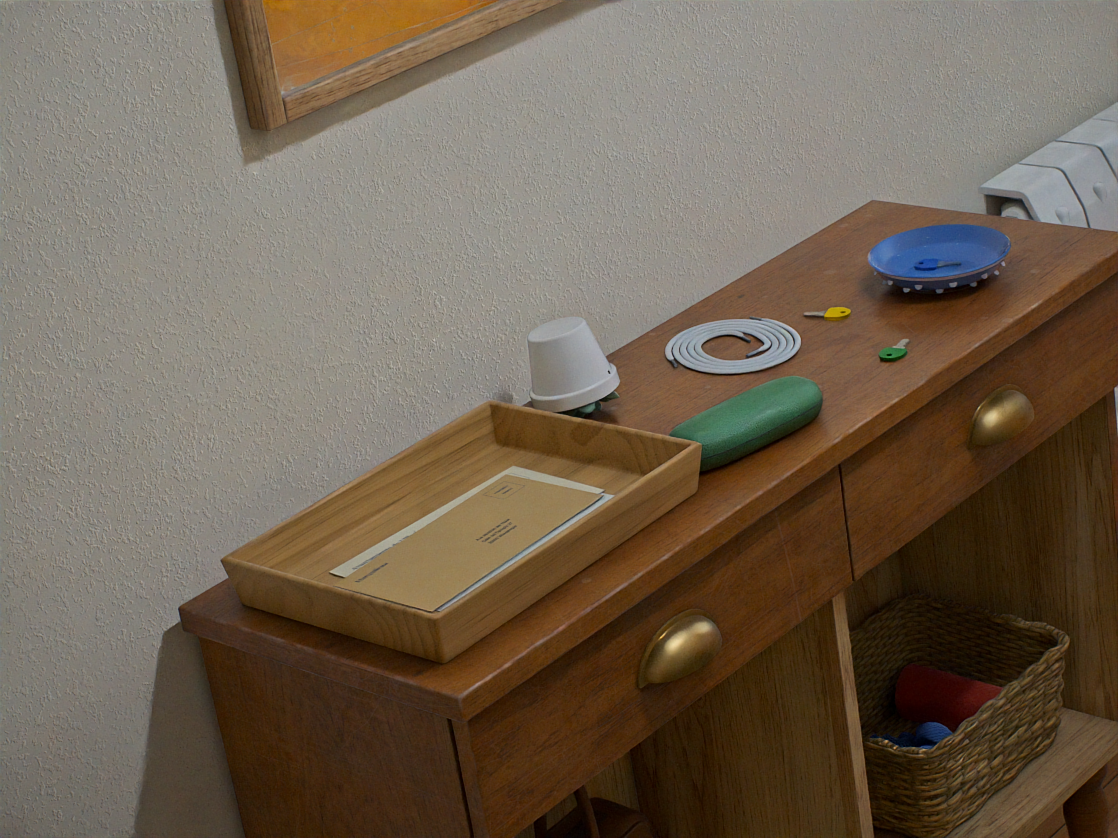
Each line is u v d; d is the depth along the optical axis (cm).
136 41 205.4
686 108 257.5
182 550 217.3
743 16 262.0
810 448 225.6
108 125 204.6
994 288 252.7
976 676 288.1
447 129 232.9
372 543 219.5
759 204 268.8
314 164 221.6
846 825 246.4
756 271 266.5
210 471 218.3
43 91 199.5
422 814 206.5
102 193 205.2
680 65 255.8
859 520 233.3
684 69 256.4
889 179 285.5
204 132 212.0
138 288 209.5
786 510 224.7
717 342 250.7
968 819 270.3
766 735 248.9
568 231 247.3
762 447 227.2
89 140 203.5
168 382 213.3
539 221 244.0
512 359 244.2
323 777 213.9
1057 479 275.4
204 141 212.2
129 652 214.8
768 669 245.0
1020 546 282.5
